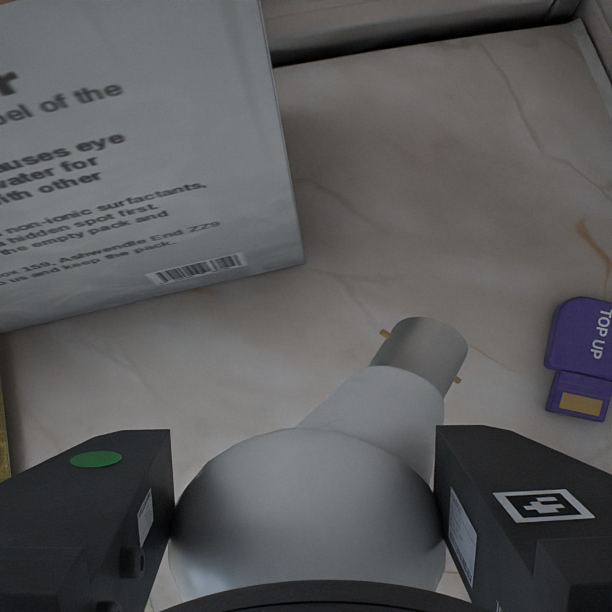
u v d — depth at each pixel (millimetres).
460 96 361
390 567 140
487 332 340
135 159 194
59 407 339
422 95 362
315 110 362
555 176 353
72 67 144
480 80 363
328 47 366
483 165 354
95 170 194
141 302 347
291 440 158
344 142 358
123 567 111
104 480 133
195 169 209
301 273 347
